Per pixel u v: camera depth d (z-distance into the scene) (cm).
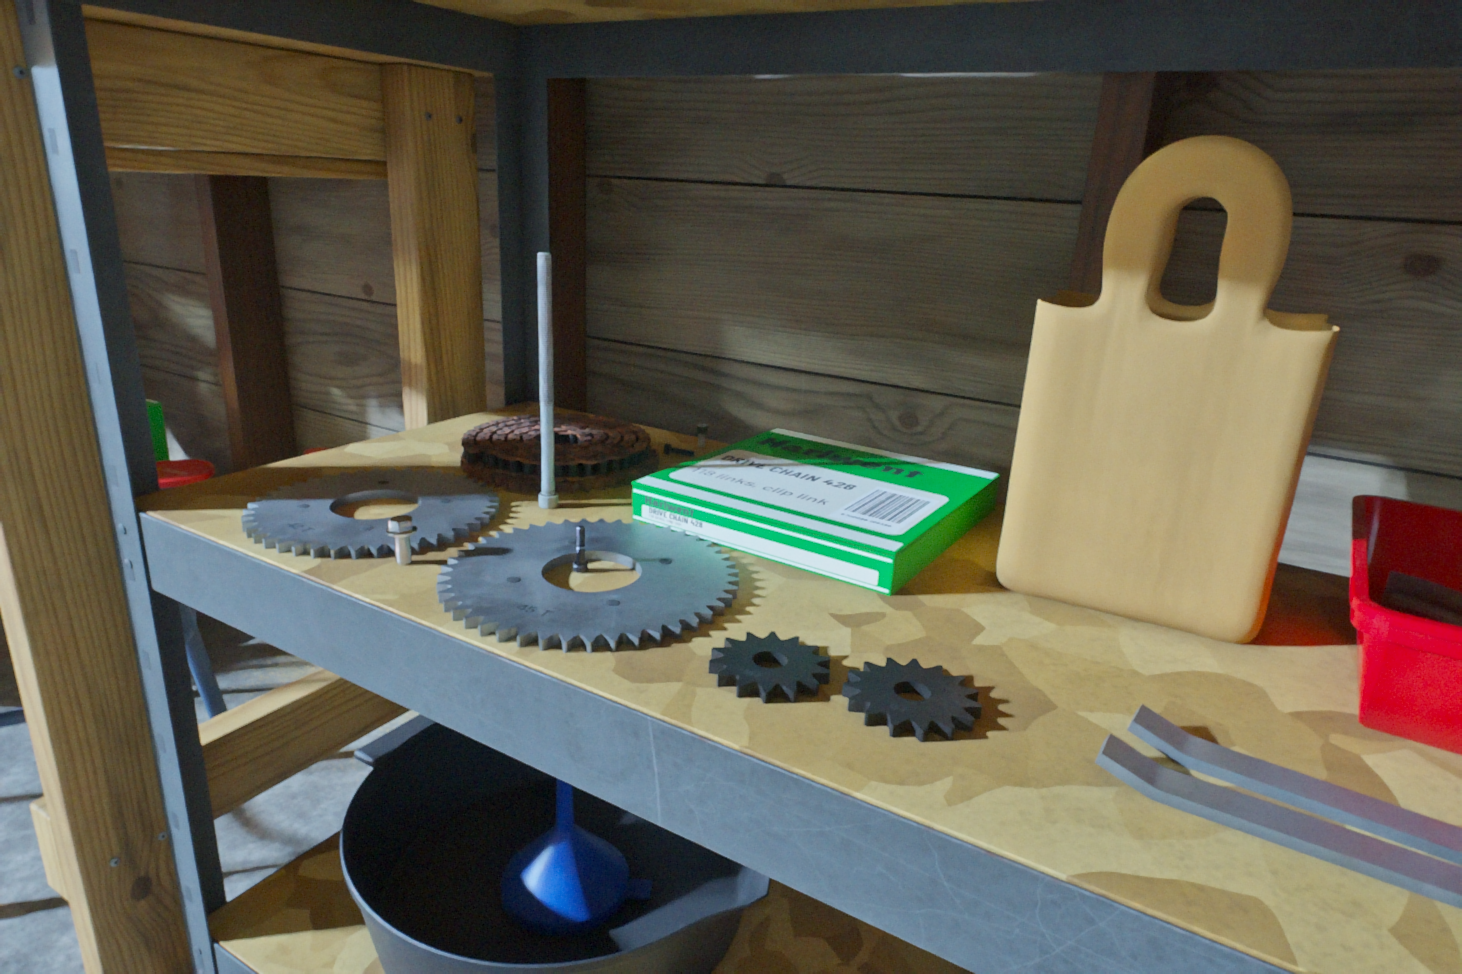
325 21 74.2
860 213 89.7
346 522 64.4
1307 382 49.2
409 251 93.2
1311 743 45.1
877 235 89.4
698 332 103.0
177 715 75.9
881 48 73.8
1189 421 52.5
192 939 80.6
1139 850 37.0
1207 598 54.6
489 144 111.8
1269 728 46.2
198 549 63.1
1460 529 58.9
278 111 81.4
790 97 90.4
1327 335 48.4
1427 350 69.4
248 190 133.2
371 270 128.6
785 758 41.7
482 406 104.9
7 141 61.9
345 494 69.7
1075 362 54.6
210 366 155.8
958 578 62.2
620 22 85.5
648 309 105.7
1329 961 32.0
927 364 90.1
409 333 96.3
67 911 94.0
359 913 82.9
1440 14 56.0
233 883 98.8
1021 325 84.5
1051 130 79.0
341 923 81.7
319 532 62.4
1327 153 69.5
